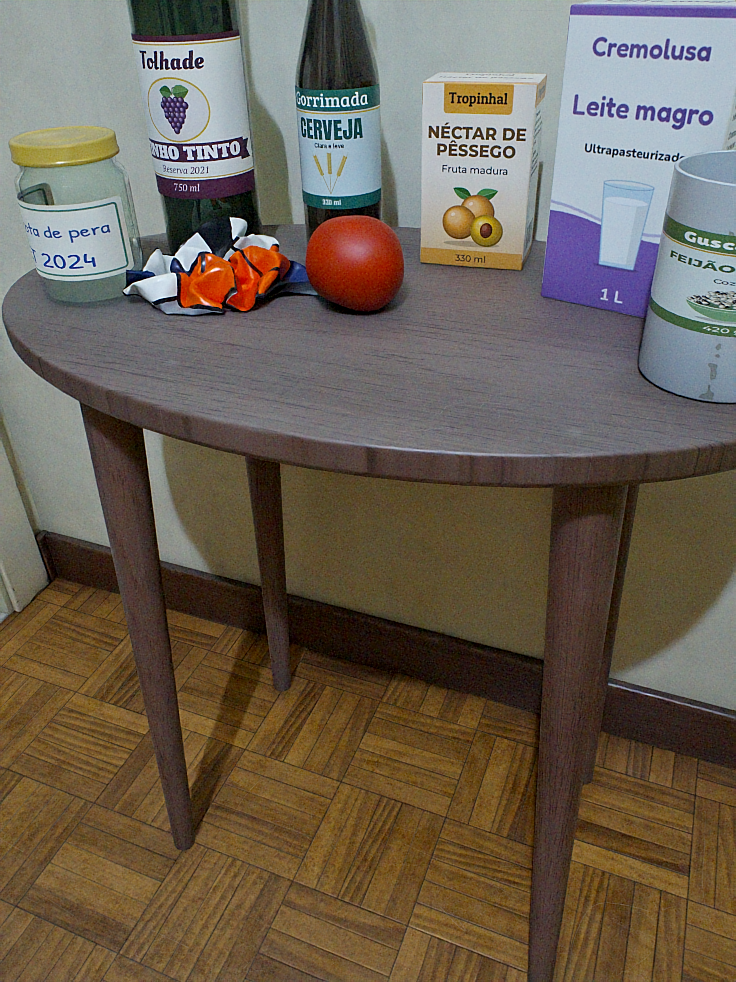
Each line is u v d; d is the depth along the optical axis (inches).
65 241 19.91
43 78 29.15
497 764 34.87
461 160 21.17
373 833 32.36
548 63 22.74
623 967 27.92
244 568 40.02
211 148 21.77
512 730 36.32
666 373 16.09
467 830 32.35
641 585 31.42
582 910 29.58
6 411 40.34
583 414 15.66
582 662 18.63
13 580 42.73
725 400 15.73
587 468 14.62
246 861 31.54
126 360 18.32
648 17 16.26
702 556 29.66
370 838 32.19
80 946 29.06
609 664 29.69
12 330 19.97
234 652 40.82
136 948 28.94
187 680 39.37
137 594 23.90
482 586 34.62
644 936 28.76
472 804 33.30
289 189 27.87
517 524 32.08
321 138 21.79
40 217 19.67
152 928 29.51
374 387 16.86
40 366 18.86
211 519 38.93
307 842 32.13
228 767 35.15
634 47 16.67
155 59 20.60
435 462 14.84
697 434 14.92
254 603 40.49
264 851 31.87
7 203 32.98
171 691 26.90
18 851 32.19
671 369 15.96
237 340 19.05
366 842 32.05
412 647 37.79
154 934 29.33
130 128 28.92
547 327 19.13
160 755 28.47
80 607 43.94
